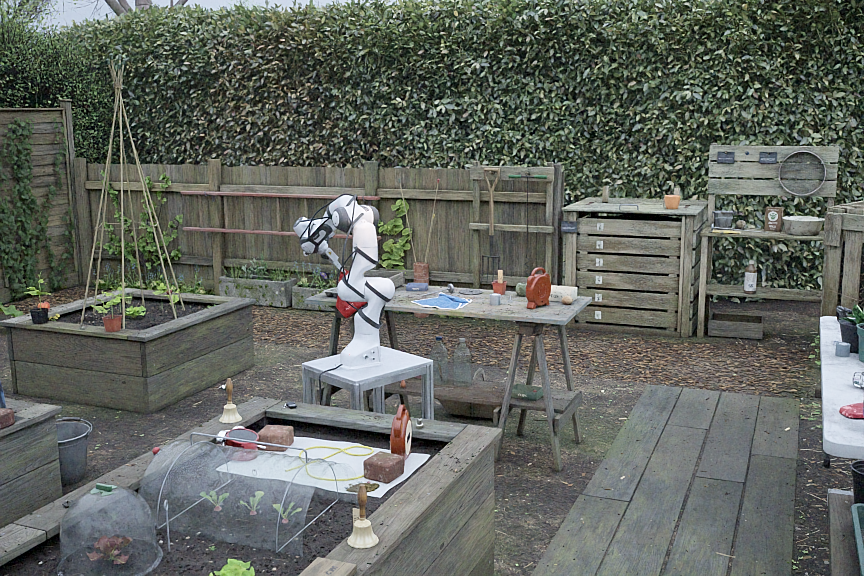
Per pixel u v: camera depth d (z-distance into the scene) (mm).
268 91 9645
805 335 6987
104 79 10426
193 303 6338
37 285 8772
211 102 9908
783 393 5601
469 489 3004
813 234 6559
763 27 7761
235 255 8573
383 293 3976
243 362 6173
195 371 5683
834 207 6055
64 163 9013
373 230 3965
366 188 7811
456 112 8973
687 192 8285
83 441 4302
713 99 7908
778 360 6315
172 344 5455
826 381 3360
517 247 7480
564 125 8668
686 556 3570
